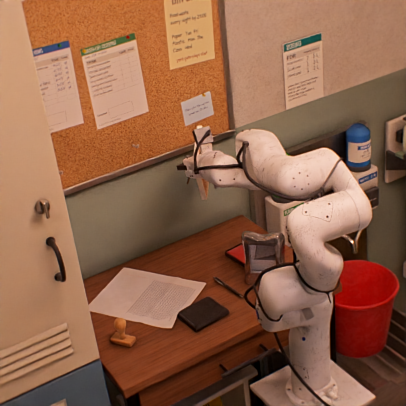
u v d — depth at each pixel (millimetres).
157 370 1882
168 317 2055
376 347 2573
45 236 1598
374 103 2629
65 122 2025
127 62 2054
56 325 1699
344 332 2532
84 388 1811
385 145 2727
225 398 2545
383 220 2891
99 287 2216
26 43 1421
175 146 2242
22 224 1559
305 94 2443
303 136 2513
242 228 2416
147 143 2187
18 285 1609
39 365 1710
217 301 2100
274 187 1571
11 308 1621
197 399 2276
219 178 1765
